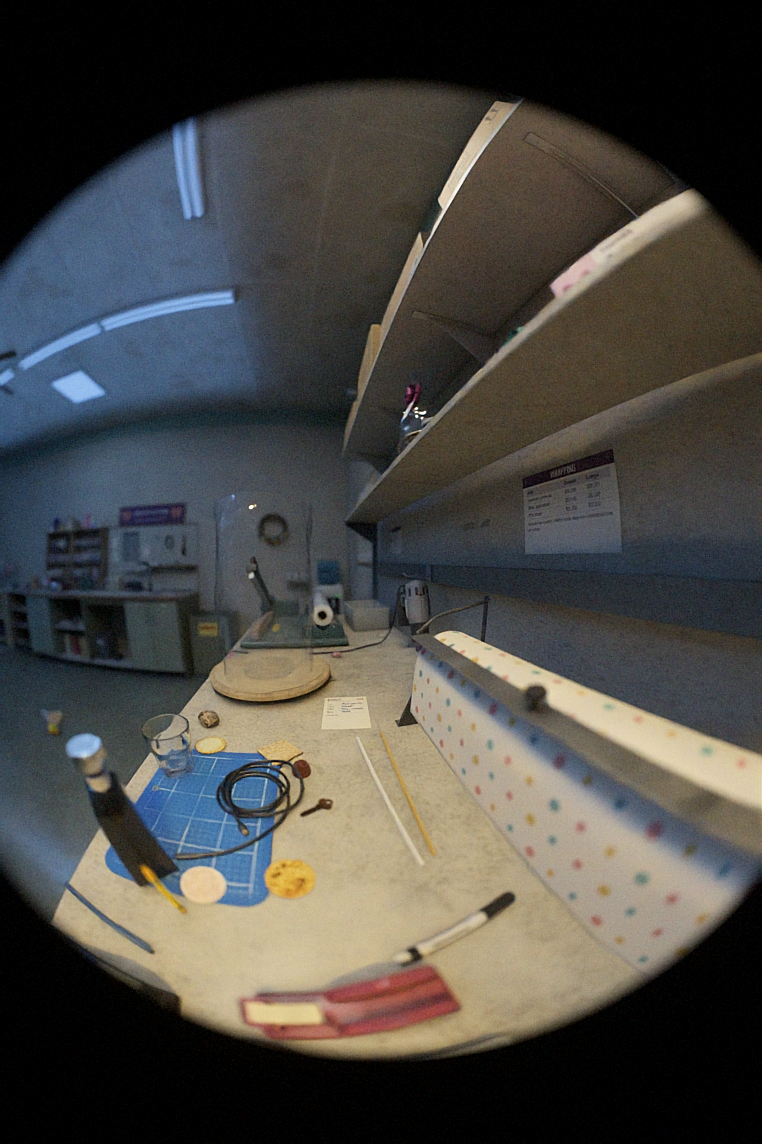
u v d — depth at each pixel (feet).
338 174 1.540
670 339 0.424
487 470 2.317
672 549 0.858
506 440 1.605
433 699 1.432
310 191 1.856
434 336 2.038
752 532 0.456
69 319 2.254
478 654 1.332
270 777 1.162
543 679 0.949
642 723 0.521
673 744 0.388
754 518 0.440
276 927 0.376
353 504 9.913
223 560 10.154
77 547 8.092
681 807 0.213
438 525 3.335
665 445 0.820
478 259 1.119
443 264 1.213
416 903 0.524
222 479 10.007
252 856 0.667
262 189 1.570
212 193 1.276
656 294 0.293
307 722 1.798
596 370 0.760
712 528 0.649
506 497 2.093
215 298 3.995
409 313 1.758
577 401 1.020
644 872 0.201
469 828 0.871
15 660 4.855
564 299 0.495
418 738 1.629
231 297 4.121
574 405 1.061
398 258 3.726
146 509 9.108
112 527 8.640
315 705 2.058
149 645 7.657
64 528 7.639
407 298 1.586
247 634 3.708
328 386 9.080
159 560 9.366
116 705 5.322
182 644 8.058
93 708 4.741
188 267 2.889
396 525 4.977
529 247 0.905
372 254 3.613
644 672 0.966
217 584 10.113
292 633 3.891
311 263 3.731
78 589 7.827
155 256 2.167
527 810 0.646
